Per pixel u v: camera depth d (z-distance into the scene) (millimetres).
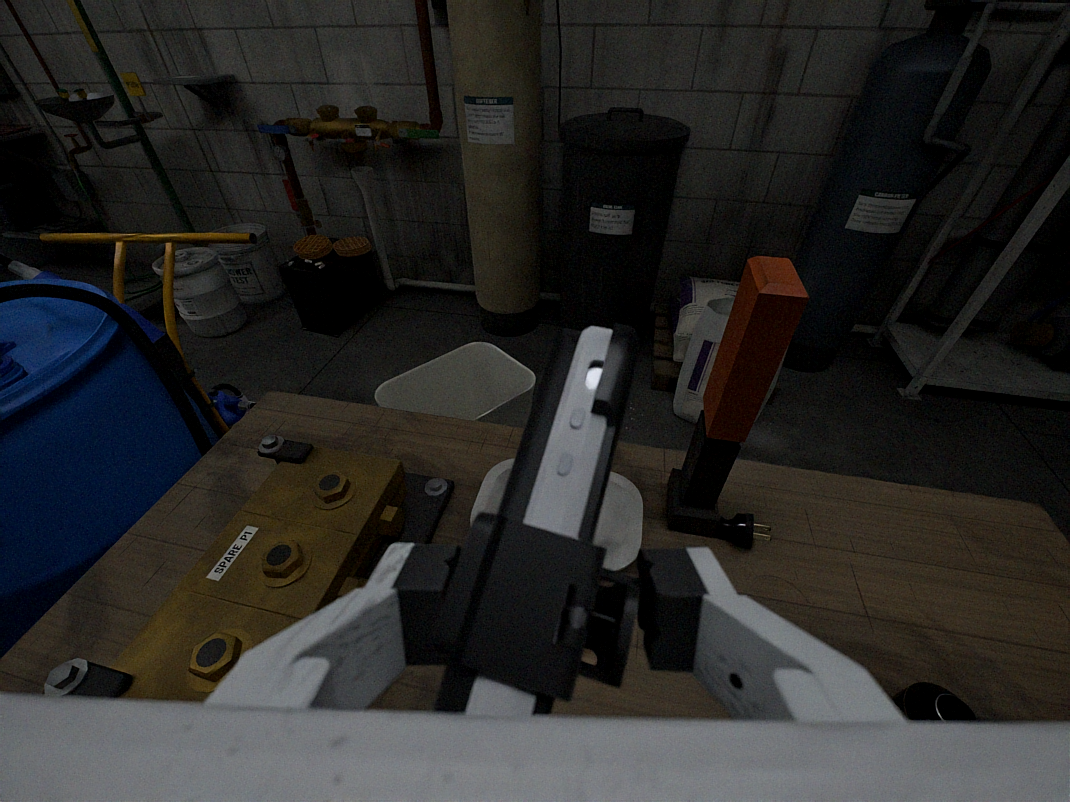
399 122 1944
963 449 1691
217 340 2277
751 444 1717
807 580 414
